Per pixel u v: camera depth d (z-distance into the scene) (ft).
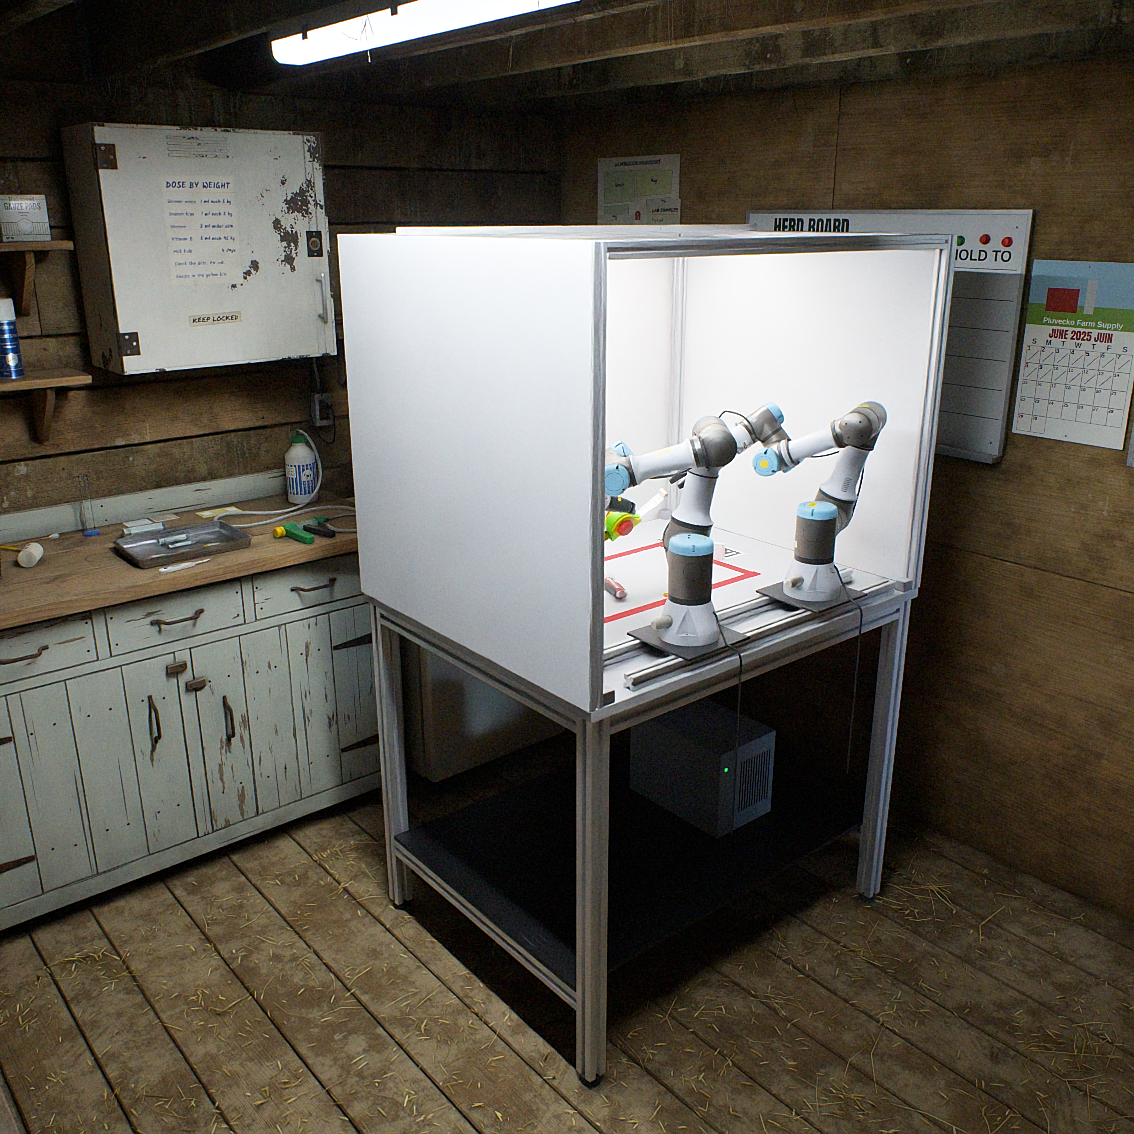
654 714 6.735
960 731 9.889
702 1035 7.762
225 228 9.254
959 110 8.679
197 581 8.767
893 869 9.734
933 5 5.927
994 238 8.625
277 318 9.764
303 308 9.904
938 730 10.076
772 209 10.330
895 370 8.157
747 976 8.365
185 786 9.324
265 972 8.410
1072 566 8.734
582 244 5.500
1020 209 8.402
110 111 9.277
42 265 9.213
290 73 9.038
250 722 9.592
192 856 9.532
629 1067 7.472
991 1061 7.509
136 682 8.804
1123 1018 7.901
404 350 7.086
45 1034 7.758
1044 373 8.559
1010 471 8.985
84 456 9.847
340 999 8.122
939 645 9.876
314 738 10.079
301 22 6.113
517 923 7.795
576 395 5.786
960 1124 6.982
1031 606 9.085
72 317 9.474
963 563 9.508
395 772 8.796
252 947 8.698
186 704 9.140
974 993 8.169
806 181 9.963
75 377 8.989
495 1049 7.635
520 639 6.703
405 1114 7.078
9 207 8.553
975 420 9.085
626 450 7.109
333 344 10.191
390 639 8.418
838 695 10.936
